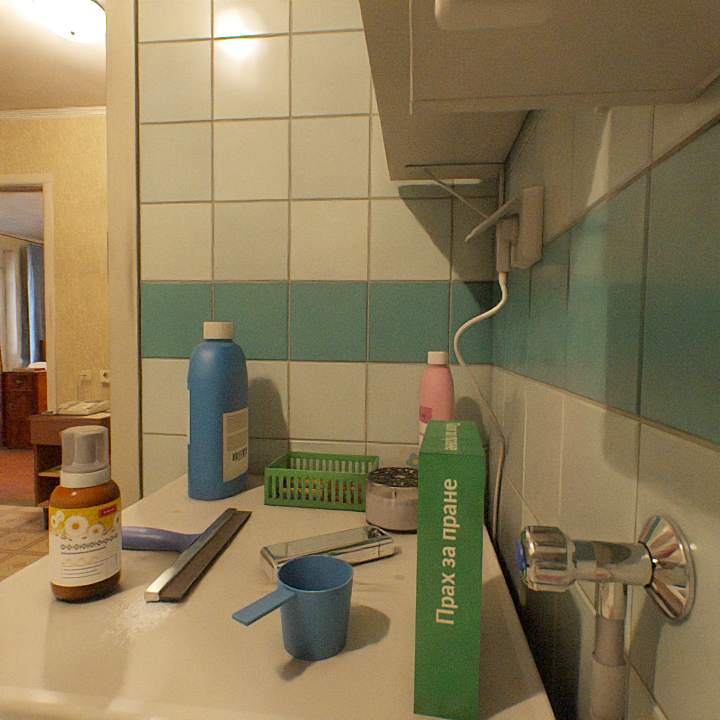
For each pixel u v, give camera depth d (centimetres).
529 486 57.8
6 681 37.7
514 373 68.9
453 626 34.2
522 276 64.0
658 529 25.8
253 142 92.9
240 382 83.5
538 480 53.7
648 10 17.8
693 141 24.4
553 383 48.6
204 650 41.7
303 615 40.0
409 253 90.5
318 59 90.7
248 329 95.0
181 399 97.4
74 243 301.6
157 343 97.4
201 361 78.8
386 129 66.3
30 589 51.2
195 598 49.9
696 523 23.5
